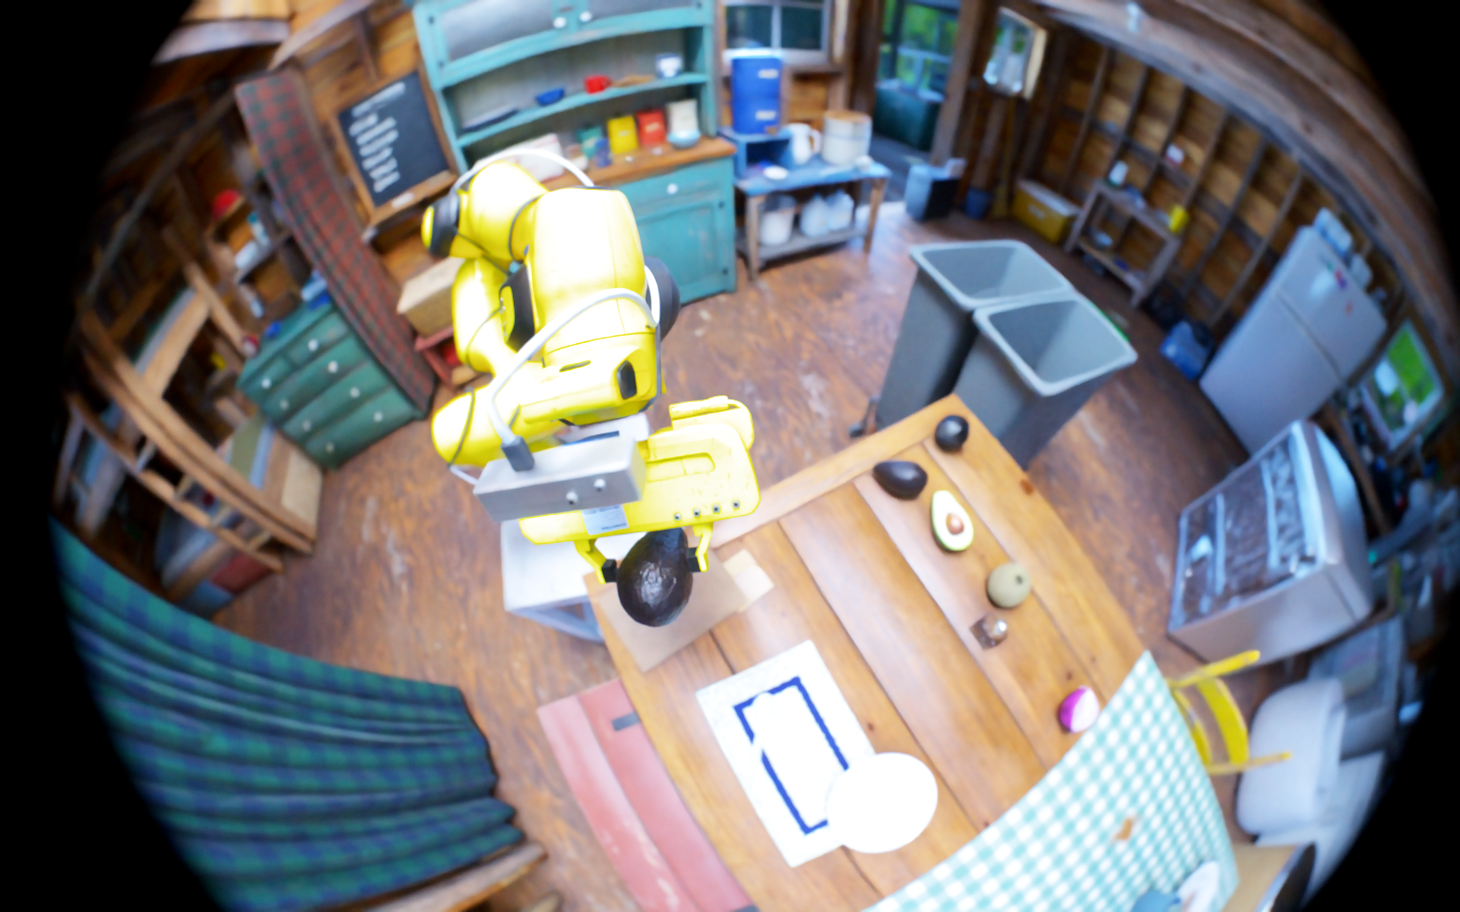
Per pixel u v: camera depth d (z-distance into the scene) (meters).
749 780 0.465
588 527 0.300
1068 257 2.824
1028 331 0.999
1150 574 1.294
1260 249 1.306
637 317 0.274
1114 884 0.237
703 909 0.483
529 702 1.091
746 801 0.450
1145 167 2.056
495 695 1.086
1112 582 1.299
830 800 0.415
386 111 0.854
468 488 1.543
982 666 0.555
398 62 0.769
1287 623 0.537
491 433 0.521
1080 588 0.614
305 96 0.527
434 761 0.657
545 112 1.151
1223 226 1.563
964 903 0.308
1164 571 1.291
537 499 0.184
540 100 1.138
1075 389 0.817
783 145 1.862
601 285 0.251
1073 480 1.584
